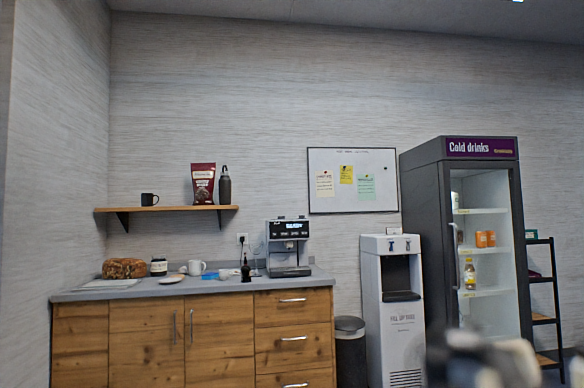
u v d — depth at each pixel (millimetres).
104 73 2136
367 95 2519
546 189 2714
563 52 2866
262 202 2316
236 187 2295
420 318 2049
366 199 2429
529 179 2695
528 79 2779
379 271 2036
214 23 2369
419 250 2087
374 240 2081
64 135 1670
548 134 2765
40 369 1443
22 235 1351
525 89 2765
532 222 2665
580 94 2858
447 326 439
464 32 2675
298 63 2449
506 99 2724
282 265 1924
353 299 2365
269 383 1648
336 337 2036
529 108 2755
